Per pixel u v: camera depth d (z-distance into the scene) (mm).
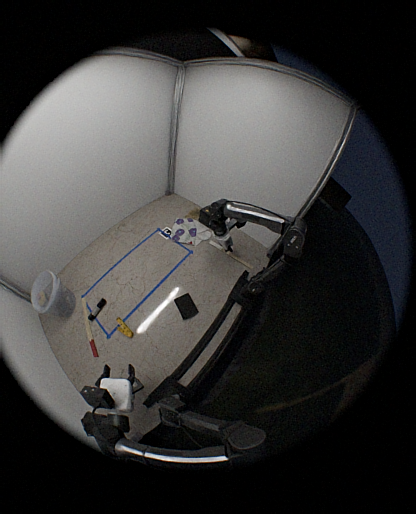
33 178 185
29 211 231
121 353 389
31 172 162
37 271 358
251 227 838
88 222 590
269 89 214
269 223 321
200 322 531
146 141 578
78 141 279
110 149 445
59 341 307
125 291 558
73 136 242
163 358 415
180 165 850
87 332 394
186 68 251
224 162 657
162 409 184
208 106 437
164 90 358
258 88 237
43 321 319
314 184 406
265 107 304
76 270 555
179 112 531
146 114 433
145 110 408
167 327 499
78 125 223
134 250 697
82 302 467
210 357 435
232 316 561
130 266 638
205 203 958
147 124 491
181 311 526
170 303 564
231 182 721
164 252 718
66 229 473
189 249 753
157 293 582
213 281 657
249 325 1224
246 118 400
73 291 485
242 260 753
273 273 390
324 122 175
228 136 528
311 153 327
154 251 713
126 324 471
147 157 671
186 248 753
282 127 334
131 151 553
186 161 798
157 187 928
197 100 429
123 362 367
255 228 822
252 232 857
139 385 218
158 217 874
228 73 224
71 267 556
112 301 516
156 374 366
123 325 452
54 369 177
